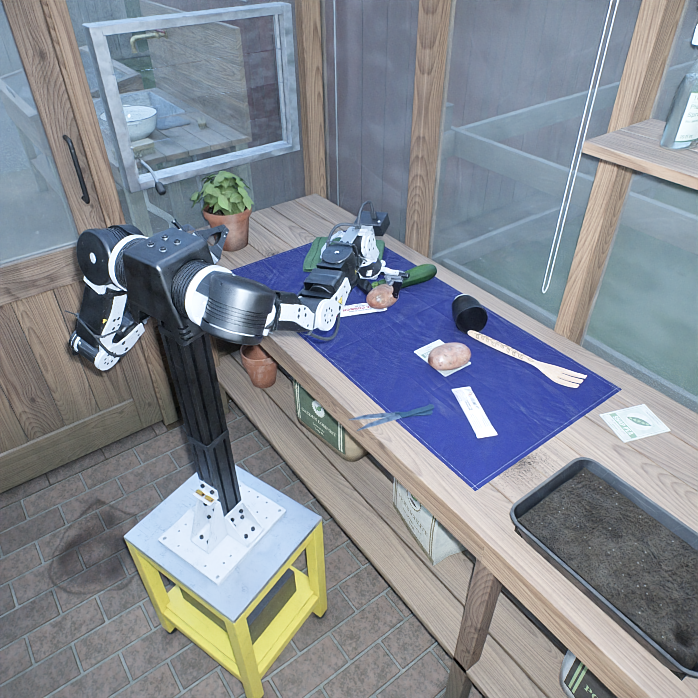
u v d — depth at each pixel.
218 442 1.213
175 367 1.085
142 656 1.628
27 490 2.087
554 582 0.946
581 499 1.020
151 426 2.337
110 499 2.053
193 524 1.347
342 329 1.497
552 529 0.976
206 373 1.103
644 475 1.117
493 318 1.530
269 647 1.498
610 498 1.026
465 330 1.477
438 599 1.485
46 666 1.609
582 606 0.914
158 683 1.572
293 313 0.997
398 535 1.642
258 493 1.476
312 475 1.806
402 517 1.659
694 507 1.058
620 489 1.042
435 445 1.180
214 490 1.283
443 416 1.245
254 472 2.142
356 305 1.558
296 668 1.600
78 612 1.729
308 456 1.867
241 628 1.274
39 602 1.755
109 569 1.838
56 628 1.692
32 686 1.569
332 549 1.888
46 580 1.812
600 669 0.901
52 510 2.018
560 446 1.177
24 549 1.899
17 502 2.046
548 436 1.197
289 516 1.432
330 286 1.120
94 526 1.965
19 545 1.910
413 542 1.616
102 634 1.678
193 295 0.898
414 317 1.536
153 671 1.597
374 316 1.542
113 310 1.089
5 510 2.019
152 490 2.081
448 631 1.421
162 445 2.253
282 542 1.375
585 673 1.189
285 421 1.992
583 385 1.319
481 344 1.442
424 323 1.515
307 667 1.601
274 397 2.087
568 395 1.294
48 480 2.125
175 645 1.651
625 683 0.864
